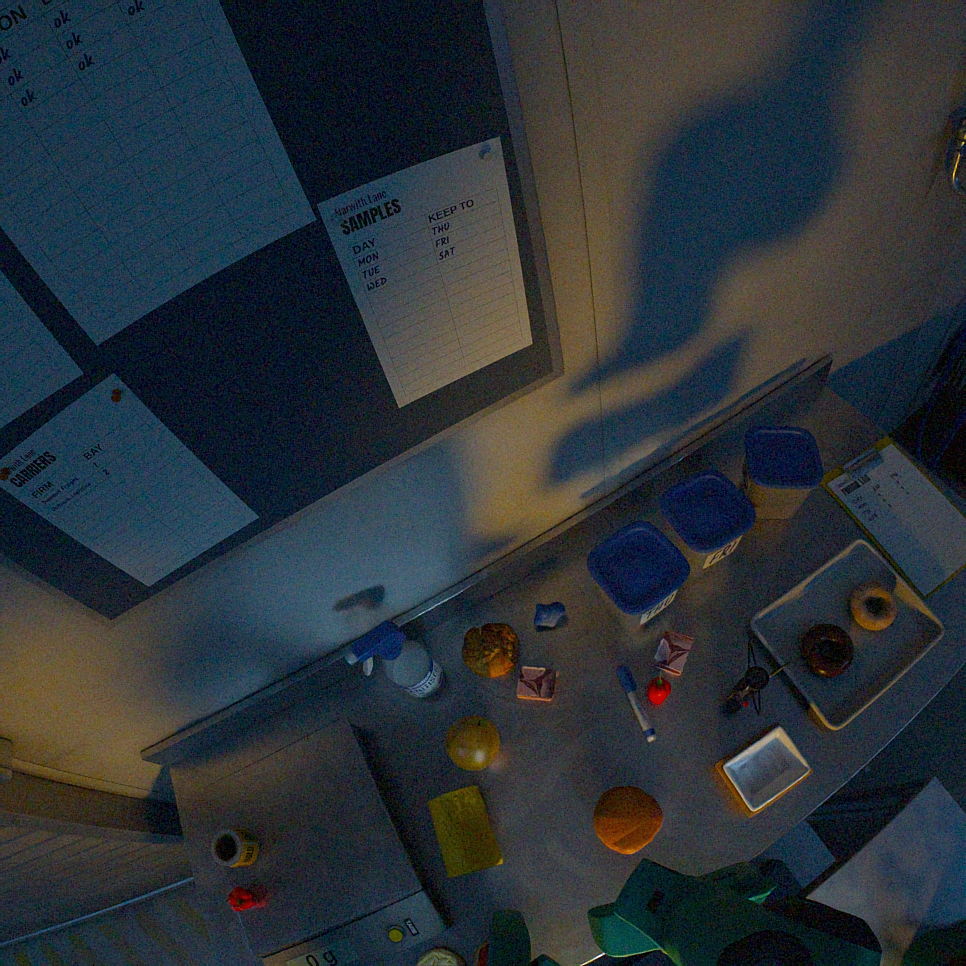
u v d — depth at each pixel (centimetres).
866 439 97.6
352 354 49.7
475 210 44.8
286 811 75.2
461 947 63.1
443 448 68.0
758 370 92.9
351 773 77.4
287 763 80.3
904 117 62.7
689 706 77.9
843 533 87.6
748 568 89.0
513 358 59.8
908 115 62.8
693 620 86.2
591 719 80.7
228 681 81.6
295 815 74.6
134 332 37.8
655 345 73.6
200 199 33.7
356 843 70.4
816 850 108.9
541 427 74.3
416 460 67.2
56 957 133.1
